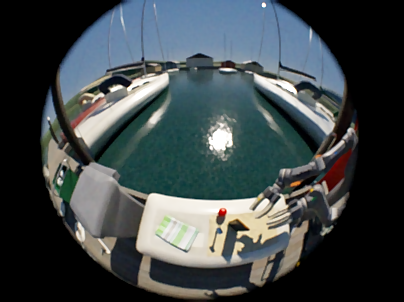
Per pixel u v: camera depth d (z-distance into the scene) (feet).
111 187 1.388
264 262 1.115
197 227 1.552
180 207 1.911
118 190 1.584
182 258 0.985
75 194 0.806
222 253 1.052
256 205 1.373
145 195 3.649
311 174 1.038
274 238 1.025
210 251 1.115
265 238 1.110
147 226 1.475
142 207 2.507
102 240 1.303
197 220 1.672
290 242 1.359
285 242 0.812
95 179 1.317
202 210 1.858
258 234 1.240
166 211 1.802
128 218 1.703
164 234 1.348
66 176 1.619
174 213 1.780
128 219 1.688
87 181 1.210
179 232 1.419
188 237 1.343
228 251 1.072
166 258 0.958
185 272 1.276
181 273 1.214
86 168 1.494
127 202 1.853
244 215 1.659
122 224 1.395
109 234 0.835
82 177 1.235
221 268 1.402
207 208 1.896
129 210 1.846
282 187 1.106
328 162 0.793
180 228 1.495
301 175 1.056
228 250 1.091
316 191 0.531
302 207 0.608
